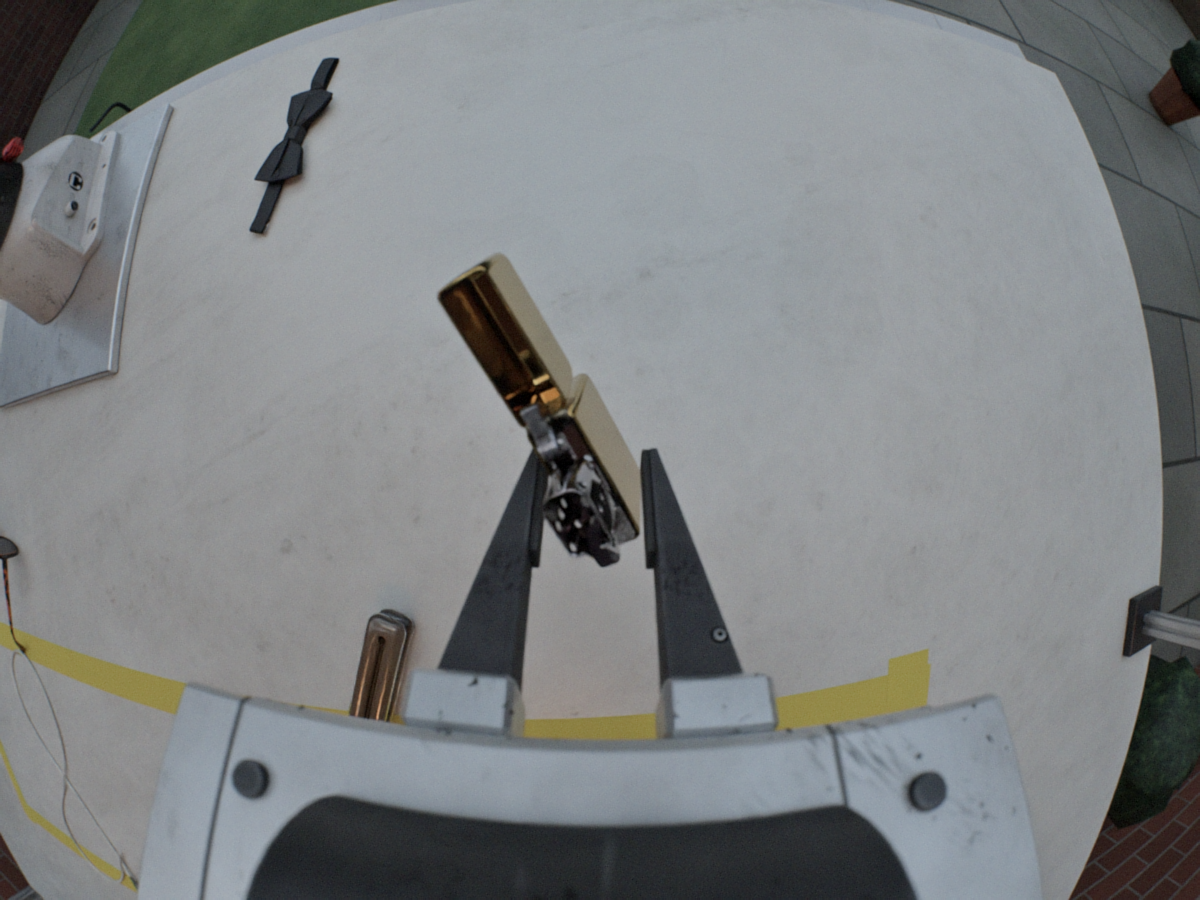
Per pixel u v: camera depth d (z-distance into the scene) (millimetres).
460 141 325
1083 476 314
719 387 316
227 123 329
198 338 318
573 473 114
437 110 327
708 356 317
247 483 313
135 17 1231
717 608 99
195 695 59
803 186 324
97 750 297
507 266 118
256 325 319
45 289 278
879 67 331
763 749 60
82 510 311
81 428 315
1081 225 326
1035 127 331
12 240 215
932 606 309
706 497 313
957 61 334
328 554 311
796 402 316
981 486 313
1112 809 583
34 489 311
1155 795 469
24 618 304
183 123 330
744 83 329
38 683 300
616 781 58
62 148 248
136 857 289
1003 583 310
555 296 319
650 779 58
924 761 56
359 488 313
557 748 61
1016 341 319
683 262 320
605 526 111
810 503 313
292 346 318
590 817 54
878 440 315
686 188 323
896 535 312
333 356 317
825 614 309
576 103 327
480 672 88
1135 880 423
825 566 311
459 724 78
